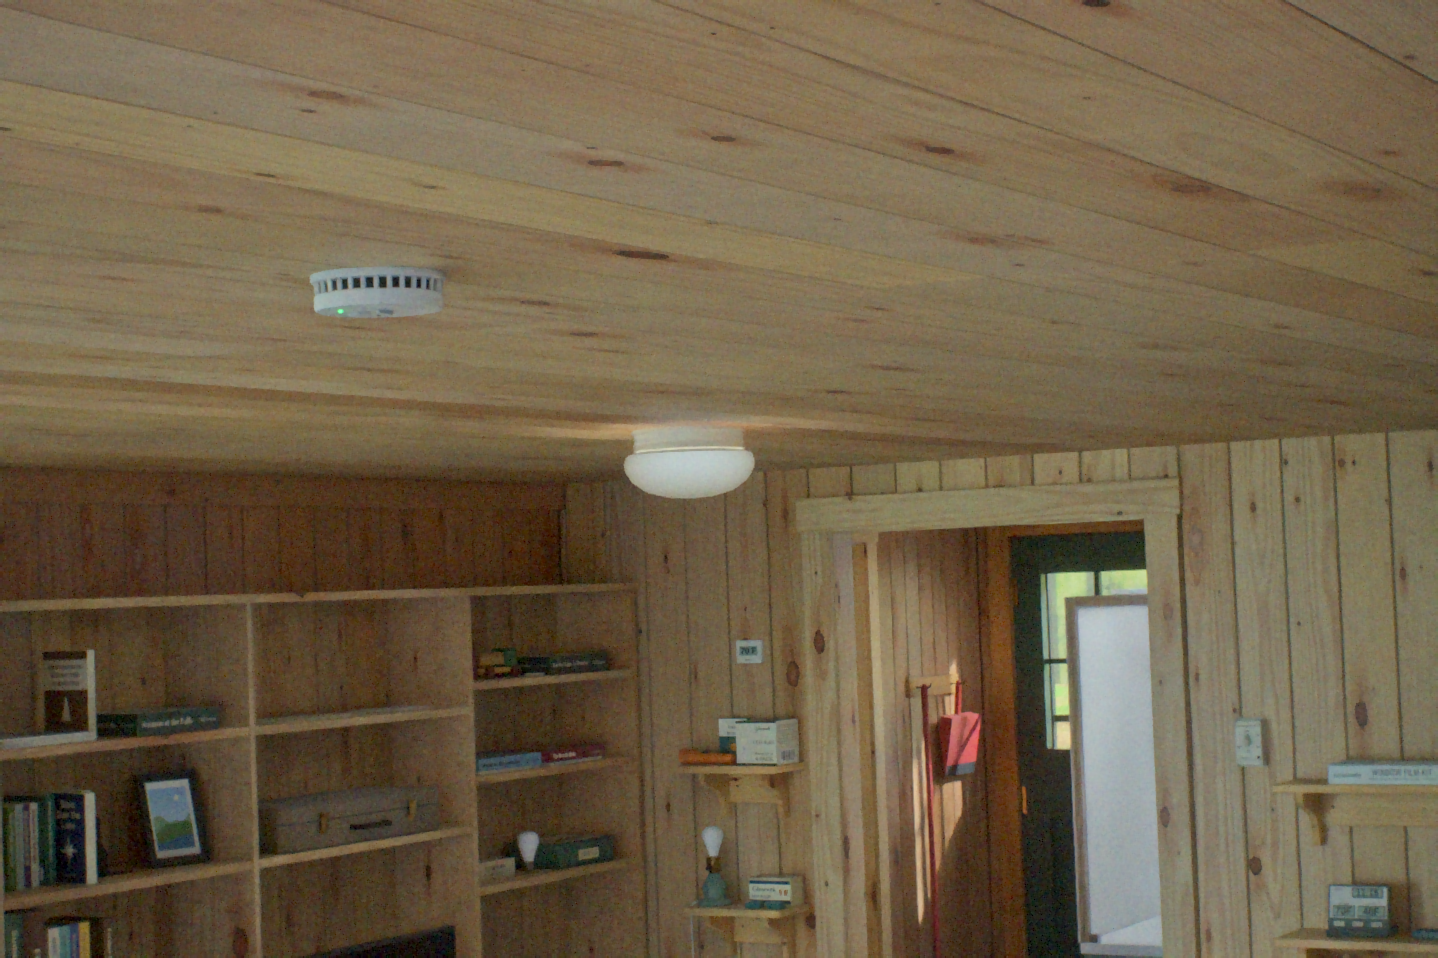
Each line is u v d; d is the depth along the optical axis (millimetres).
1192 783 6562
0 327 2945
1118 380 4349
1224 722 6520
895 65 1647
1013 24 1538
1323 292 3087
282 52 1542
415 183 2041
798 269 2679
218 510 6295
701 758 7133
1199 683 6555
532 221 2269
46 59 1537
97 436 4805
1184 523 6582
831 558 7079
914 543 9498
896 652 9328
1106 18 1531
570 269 2615
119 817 5940
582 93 1701
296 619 6506
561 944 7420
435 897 6724
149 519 6090
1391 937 6181
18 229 2206
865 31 1542
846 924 7042
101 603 5552
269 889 6366
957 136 1917
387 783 6782
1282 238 2572
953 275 2781
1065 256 2652
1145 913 8672
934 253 2590
